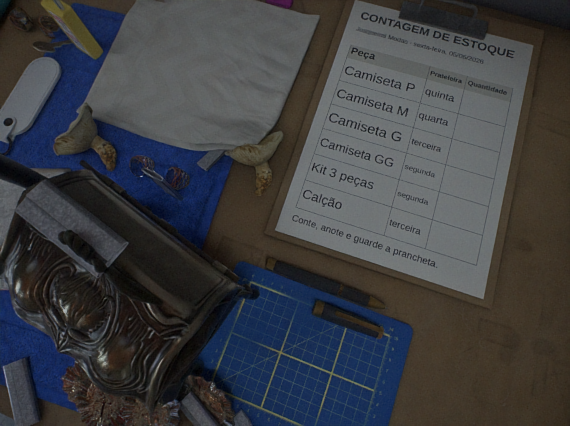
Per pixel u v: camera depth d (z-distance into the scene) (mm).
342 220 323
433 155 336
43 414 291
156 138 347
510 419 284
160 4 393
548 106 355
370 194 328
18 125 348
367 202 326
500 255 313
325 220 323
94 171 229
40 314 194
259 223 329
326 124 346
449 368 294
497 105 347
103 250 157
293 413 285
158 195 333
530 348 297
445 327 303
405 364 296
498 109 346
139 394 187
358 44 368
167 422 263
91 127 316
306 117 350
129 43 376
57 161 344
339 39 371
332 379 290
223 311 197
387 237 318
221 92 356
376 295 310
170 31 376
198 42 372
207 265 201
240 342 299
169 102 354
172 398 217
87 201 194
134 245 186
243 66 363
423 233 318
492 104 348
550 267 314
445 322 304
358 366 293
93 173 222
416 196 327
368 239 318
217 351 298
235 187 339
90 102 358
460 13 376
